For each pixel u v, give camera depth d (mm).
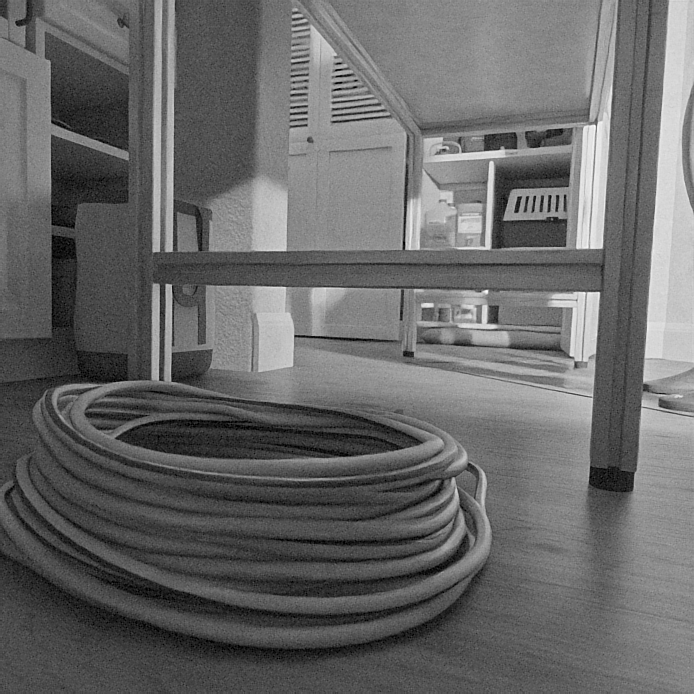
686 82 2099
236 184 1332
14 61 984
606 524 433
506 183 3060
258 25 1291
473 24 1190
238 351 1354
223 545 278
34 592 306
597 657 264
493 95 1576
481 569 350
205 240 1176
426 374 1401
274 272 629
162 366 719
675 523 439
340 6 1135
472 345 2573
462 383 1249
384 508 299
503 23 1182
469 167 2806
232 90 1323
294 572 270
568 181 2941
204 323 1197
